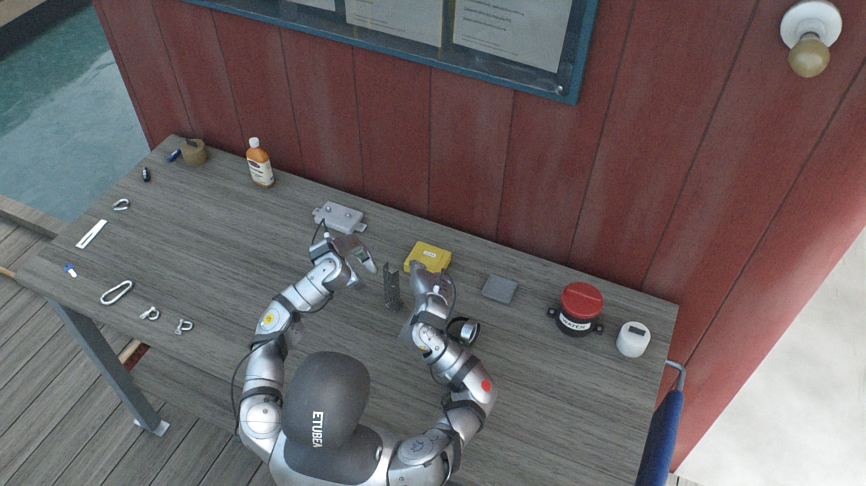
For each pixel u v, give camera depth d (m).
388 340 1.443
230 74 1.631
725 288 1.468
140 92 1.841
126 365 2.290
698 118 1.196
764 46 1.052
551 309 1.509
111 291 1.494
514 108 1.353
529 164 1.446
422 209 1.703
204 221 1.659
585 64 1.206
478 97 1.371
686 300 1.546
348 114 1.564
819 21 0.964
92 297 1.485
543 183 1.469
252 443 1.030
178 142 1.861
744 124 1.166
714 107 1.167
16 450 2.108
